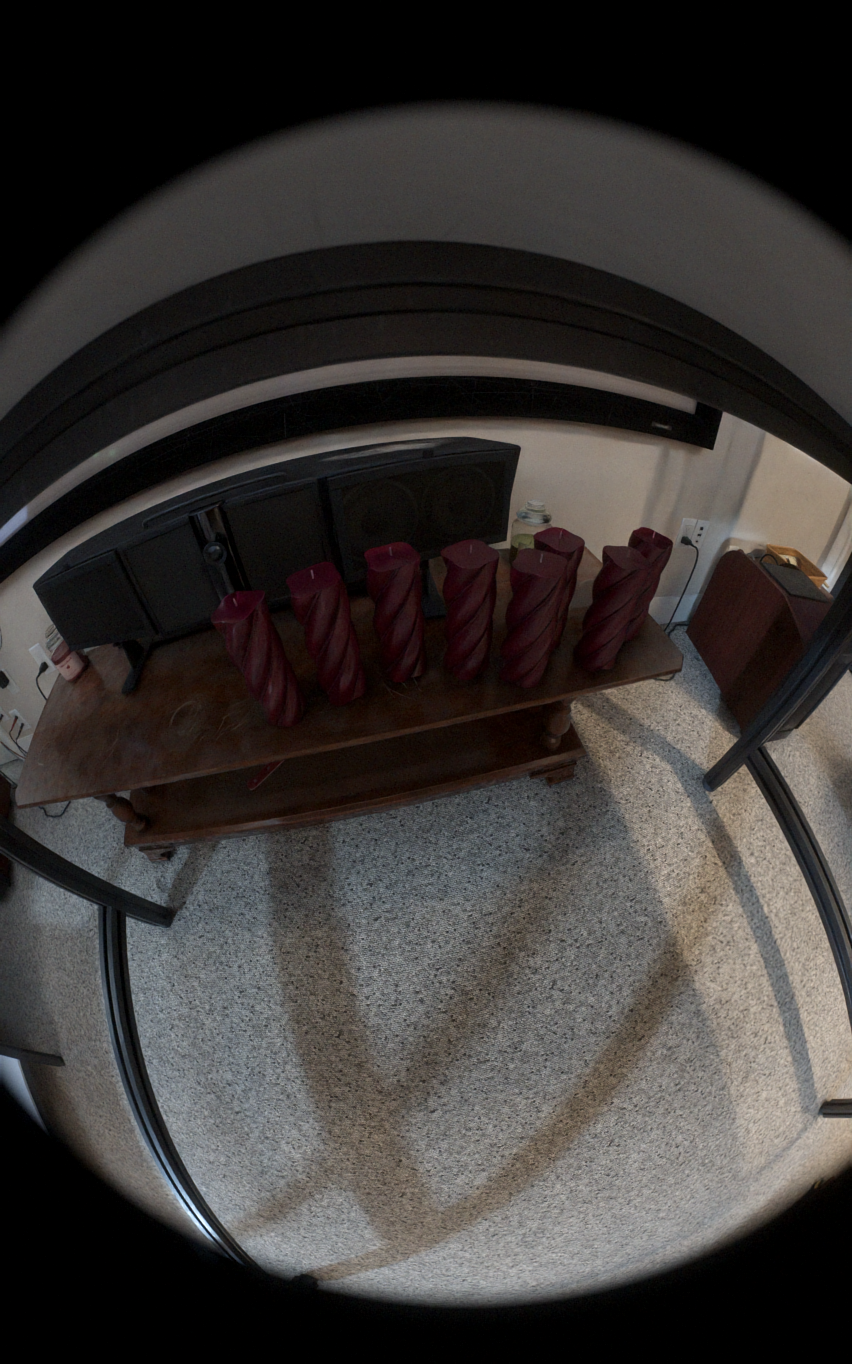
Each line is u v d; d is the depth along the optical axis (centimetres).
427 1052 51.7
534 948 66.3
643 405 63.7
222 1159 21.6
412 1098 44.5
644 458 79.3
